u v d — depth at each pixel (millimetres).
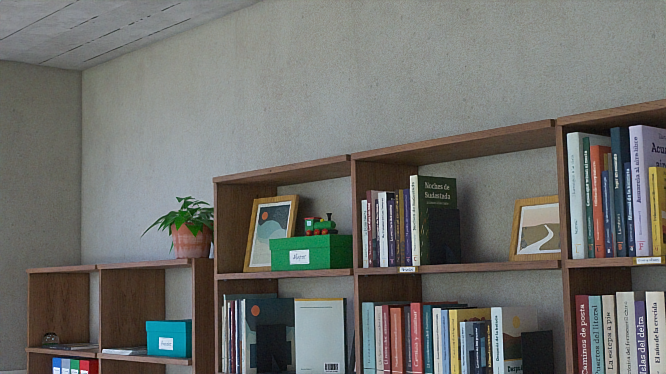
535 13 2524
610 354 2027
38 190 4278
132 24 3702
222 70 3602
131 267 3491
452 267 2345
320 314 2859
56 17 3591
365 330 2592
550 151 2466
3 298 4129
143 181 3997
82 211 4394
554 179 2452
